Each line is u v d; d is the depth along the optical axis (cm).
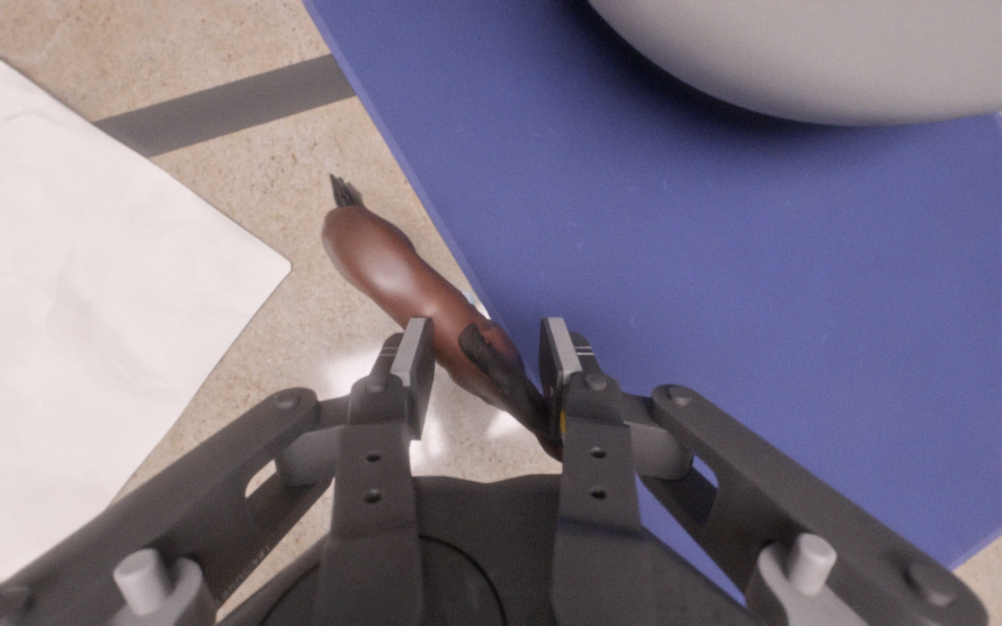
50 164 19.8
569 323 22.6
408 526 5.9
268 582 6.0
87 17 21.2
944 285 24.4
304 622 5.5
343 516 6.2
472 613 5.6
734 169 23.5
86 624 5.7
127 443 20.5
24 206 20.0
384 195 22.2
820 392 23.7
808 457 23.6
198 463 7.8
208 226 20.8
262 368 21.6
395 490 6.7
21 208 20.0
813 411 23.7
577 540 5.6
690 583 6.0
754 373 23.4
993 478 24.5
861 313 24.0
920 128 24.5
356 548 5.5
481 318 15.0
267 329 21.7
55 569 5.9
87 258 20.7
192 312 20.4
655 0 13.0
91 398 20.6
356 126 22.2
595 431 8.0
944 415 24.3
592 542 5.6
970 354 24.5
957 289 24.5
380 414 9.2
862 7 10.3
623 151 23.0
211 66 21.6
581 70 22.9
